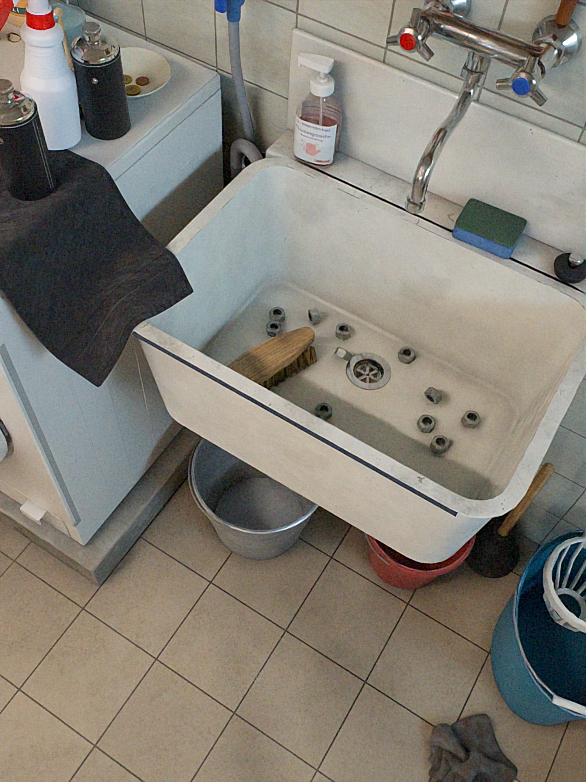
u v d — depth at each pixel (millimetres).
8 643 1632
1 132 932
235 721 1571
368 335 1381
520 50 916
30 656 1620
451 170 1173
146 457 1704
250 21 1191
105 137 1102
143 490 1735
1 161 977
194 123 1215
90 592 1702
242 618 1688
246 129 1305
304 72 1191
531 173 1100
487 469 1242
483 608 1728
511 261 1155
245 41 1224
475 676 1645
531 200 1133
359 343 1370
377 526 1131
